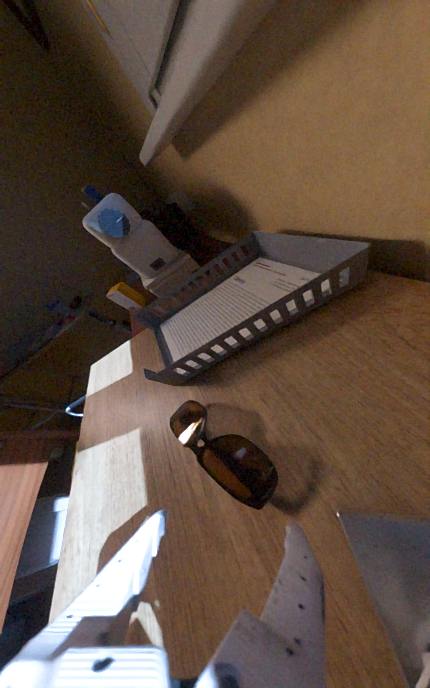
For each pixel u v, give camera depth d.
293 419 0.196
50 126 0.671
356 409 0.174
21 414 1.609
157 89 0.316
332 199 0.235
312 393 0.201
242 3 0.102
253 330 0.256
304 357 0.229
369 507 0.137
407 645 0.096
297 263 0.332
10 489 0.311
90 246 0.976
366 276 0.250
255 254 0.412
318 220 0.278
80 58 0.421
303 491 0.161
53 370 1.556
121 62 0.317
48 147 0.704
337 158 0.195
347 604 0.119
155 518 0.099
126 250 0.456
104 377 0.474
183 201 0.608
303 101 0.179
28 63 0.576
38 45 0.538
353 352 0.204
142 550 0.080
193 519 0.191
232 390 0.256
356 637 0.112
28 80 0.596
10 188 0.753
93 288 1.142
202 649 0.140
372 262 0.265
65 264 1.006
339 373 0.199
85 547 0.235
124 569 0.072
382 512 0.132
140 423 0.311
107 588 0.065
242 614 0.051
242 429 0.218
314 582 0.067
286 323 0.267
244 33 0.146
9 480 0.317
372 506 0.137
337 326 0.230
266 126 0.225
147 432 0.292
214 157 0.343
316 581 0.068
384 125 0.151
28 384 1.597
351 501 0.143
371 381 0.180
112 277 1.125
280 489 0.169
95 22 0.289
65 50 0.444
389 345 0.190
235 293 0.370
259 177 0.299
